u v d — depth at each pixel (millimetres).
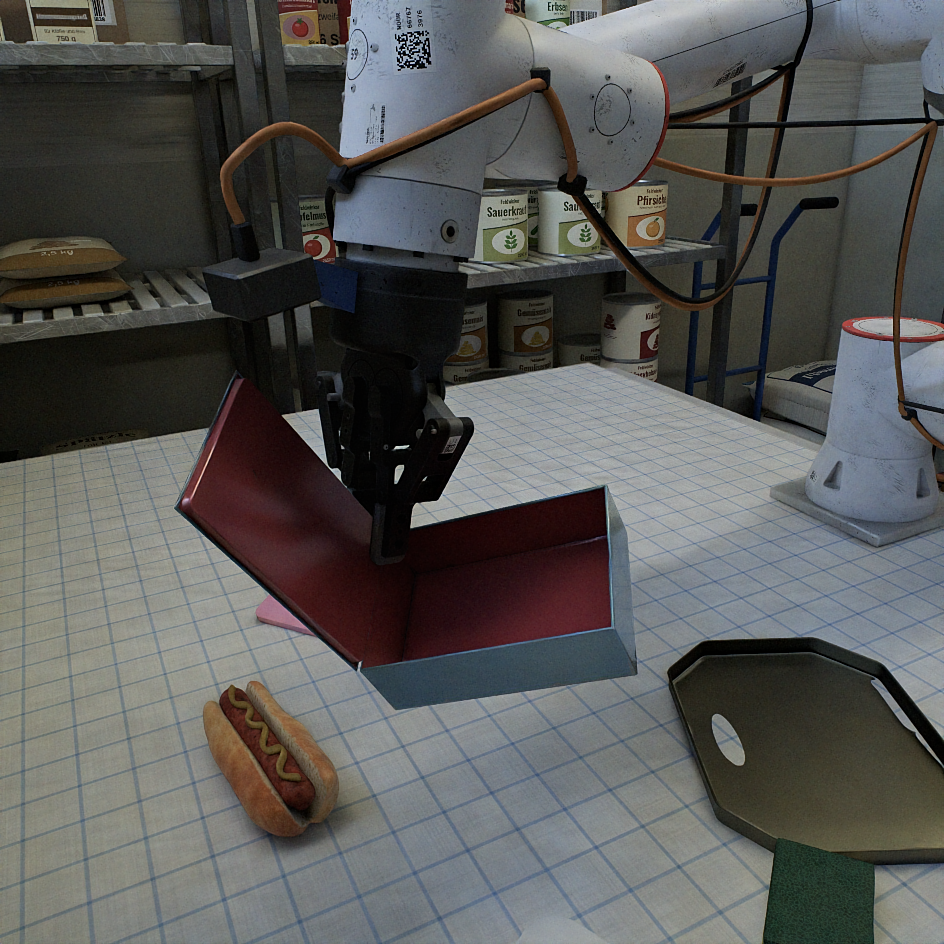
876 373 922
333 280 426
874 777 610
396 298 434
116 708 712
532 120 444
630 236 2049
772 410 2777
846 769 618
